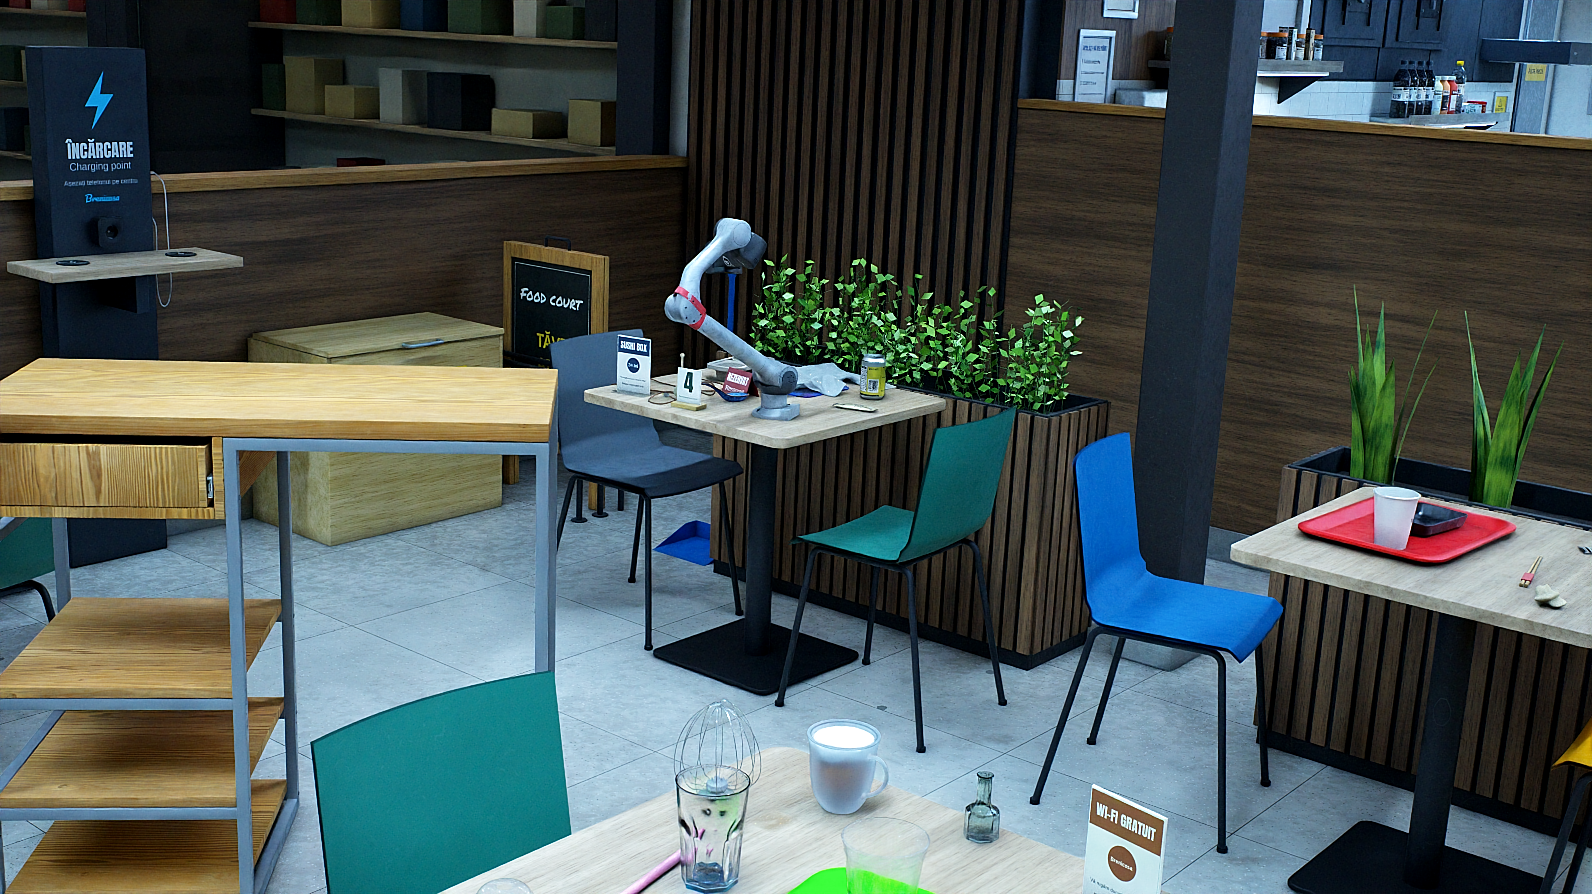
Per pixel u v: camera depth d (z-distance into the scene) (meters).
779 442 4.110
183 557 5.382
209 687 3.156
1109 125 5.833
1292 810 3.940
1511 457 3.915
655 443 5.150
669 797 2.189
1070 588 4.805
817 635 4.936
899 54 6.340
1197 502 4.727
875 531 4.408
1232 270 4.627
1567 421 5.018
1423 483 4.235
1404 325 5.285
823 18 6.521
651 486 4.709
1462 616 3.097
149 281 5.250
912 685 4.591
